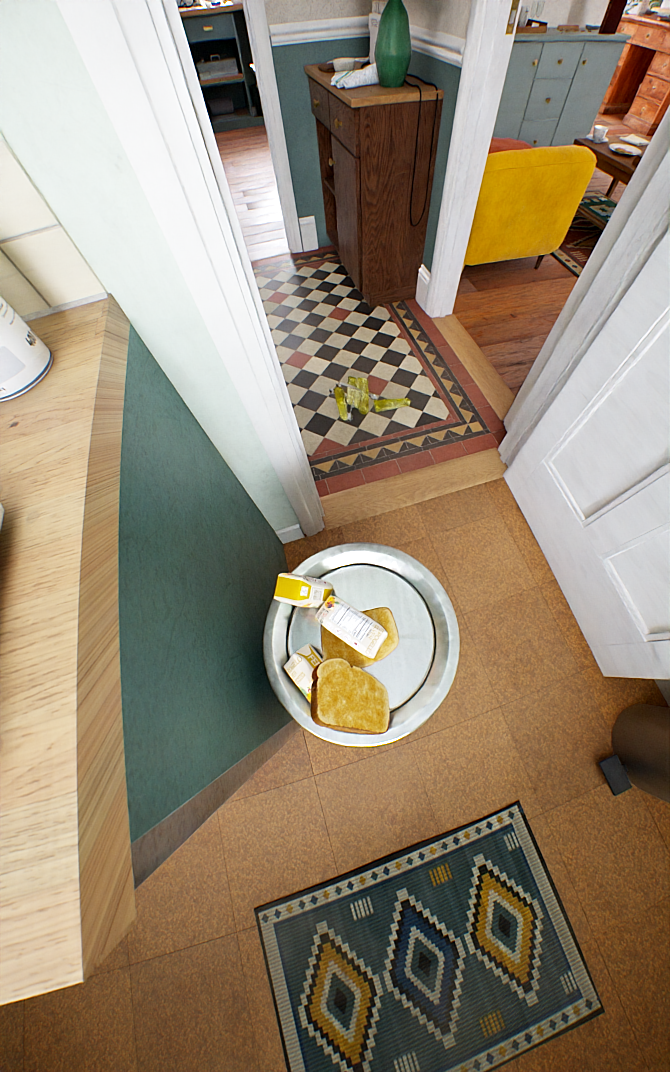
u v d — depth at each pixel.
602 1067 0.599
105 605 0.226
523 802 0.832
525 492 1.145
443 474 1.279
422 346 1.608
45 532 0.224
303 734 0.922
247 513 0.772
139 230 0.319
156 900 0.752
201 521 0.467
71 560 0.214
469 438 1.356
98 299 0.353
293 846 0.804
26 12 0.186
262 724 0.451
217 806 0.314
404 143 1.152
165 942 0.715
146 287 0.370
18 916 0.134
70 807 0.154
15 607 0.201
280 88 1.379
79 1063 0.614
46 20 0.192
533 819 0.814
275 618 0.481
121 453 0.304
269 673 0.448
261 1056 0.625
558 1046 0.619
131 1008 0.659
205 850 0.800
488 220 1.513
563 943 0.695
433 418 1.405
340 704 0.386
